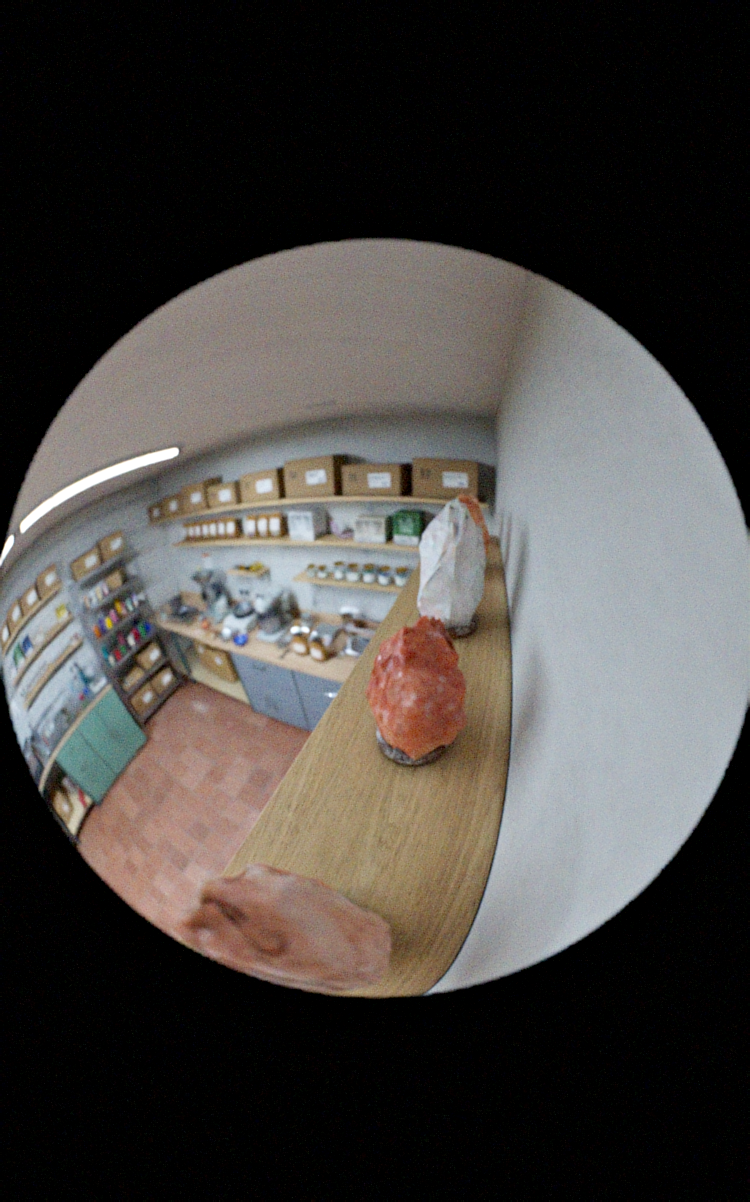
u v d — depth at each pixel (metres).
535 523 0.385
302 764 0.330
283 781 0.306
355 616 2.213
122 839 1.085
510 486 0.737
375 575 2.133
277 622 2.279
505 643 0.527
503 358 0.419
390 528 1.985
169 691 2.808
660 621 0.076
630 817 0.054
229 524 2.279
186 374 0.336
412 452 1.687
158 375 0.265
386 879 0.199
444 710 0.263
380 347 0.443
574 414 0.157
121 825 1.228
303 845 0.233
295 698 2.333
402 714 0.261
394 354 0.493
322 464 1.645
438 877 0.196
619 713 0.100
